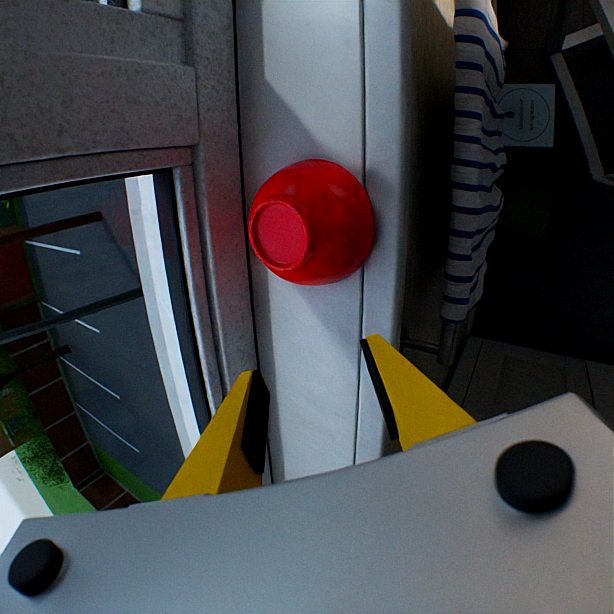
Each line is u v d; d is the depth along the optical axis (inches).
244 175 14.01
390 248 11.98
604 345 44.68
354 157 11.48
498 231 48.13
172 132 10.81
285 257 11.59
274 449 19.40
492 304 52.14
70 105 7.83
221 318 14.68
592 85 34.96
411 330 21.01
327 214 10.73
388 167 11.02
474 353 45.24
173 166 11.79
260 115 12.66
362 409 15.06
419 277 20.39
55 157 8.20
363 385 14.59
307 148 12.21
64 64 7.35
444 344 17.15
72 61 7.50
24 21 6.52
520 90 31.26
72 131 8.08
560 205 42.40
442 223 23.61
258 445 3.32
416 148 16.13
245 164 13.80
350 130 11.20
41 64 6.88
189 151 12.13
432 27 15.87
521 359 43.69
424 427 2.39
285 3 10.51
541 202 37.37
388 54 9.65
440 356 17.53
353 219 11.08
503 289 50.50
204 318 14.47
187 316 14.27
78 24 7.68
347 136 11.33
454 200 14.56
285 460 19.26
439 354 17.57
